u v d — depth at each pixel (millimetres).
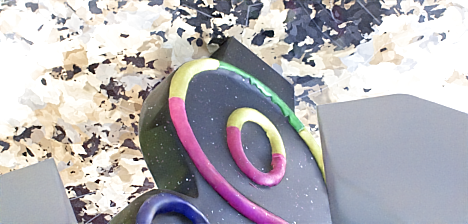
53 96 163
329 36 147
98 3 148
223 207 112
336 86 154
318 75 153
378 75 151
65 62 157
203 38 150
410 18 143
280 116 142
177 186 113
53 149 172
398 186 67
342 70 152
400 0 141
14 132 171
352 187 69
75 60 157
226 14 147
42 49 156
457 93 152
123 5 148
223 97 131
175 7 147
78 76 159
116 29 151
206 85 130
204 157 113
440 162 70
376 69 151
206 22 148
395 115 85
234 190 114
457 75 150
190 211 104
